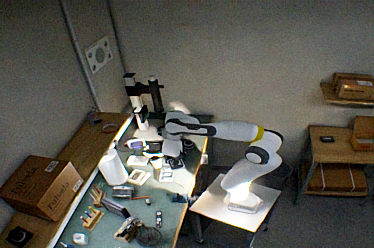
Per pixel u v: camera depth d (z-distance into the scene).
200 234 2.006
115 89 2.029
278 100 2.117
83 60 1.544
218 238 2.206
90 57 1.637
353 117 2.099
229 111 2.288
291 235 2.163
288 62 1.852
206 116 2.339
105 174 1.675
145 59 2.035
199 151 1.990
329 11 1.508
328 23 1.571
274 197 1.708
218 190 1.793
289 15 1.588
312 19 1.576
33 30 1.126
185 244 2.174
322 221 2.245
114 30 1.875
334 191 2.282
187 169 1.850
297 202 2.410
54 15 1.239
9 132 1.084
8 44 1.001
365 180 2.362
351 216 2.245
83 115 1.658
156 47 1.940
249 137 1.209
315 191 2.307
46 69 1.274
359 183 2.229
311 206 2.400
